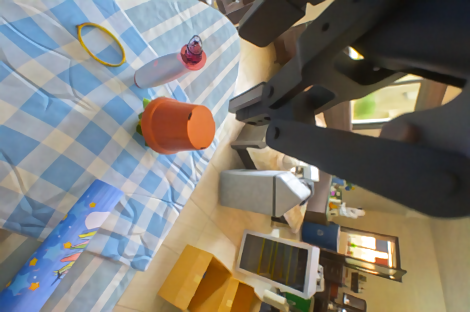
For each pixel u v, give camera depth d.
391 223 5.204
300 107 0.078
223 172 1.961
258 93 0.089
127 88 0.327
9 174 0.220
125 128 0.326
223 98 0.555
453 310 3.550
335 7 0.051
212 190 1.909
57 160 0.254
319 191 3.707
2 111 0.214
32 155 0.235
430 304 3.955
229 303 1.699
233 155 2.205
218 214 2.005
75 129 0.269
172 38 0.401
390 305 4.155
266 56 2.860
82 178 0.278
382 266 3.923
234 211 2.264
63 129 0.258
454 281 3.557
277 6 0.097
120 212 0.324
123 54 0.316
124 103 0.323
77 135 0.271
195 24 0.453
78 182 0.274
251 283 2.700
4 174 0.217
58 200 0.256
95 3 0.282
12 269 0.225
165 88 0.390
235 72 0.602
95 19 0.284
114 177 0.314
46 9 0.238
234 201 1.903
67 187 0.264
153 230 0.376
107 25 0.298
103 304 0.308
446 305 3.826
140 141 0.349
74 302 0.276
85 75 0.277
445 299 3.878
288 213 2.688
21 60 0.224
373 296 4.350
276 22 0.107
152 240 0.374
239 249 2.393
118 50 0.313
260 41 0.124
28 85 0.230
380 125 3.629
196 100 0.465
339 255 4.364
